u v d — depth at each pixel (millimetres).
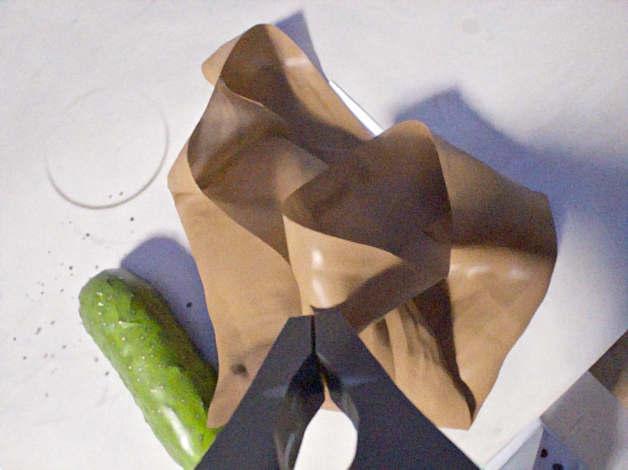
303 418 169
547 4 358
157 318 283
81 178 348
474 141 336
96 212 342
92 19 379
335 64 356
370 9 365
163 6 377
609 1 356
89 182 347
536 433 523
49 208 345
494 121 339
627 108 335
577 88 341
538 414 298
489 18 357
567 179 327
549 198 325
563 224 320
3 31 383
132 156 349
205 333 319
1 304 331
